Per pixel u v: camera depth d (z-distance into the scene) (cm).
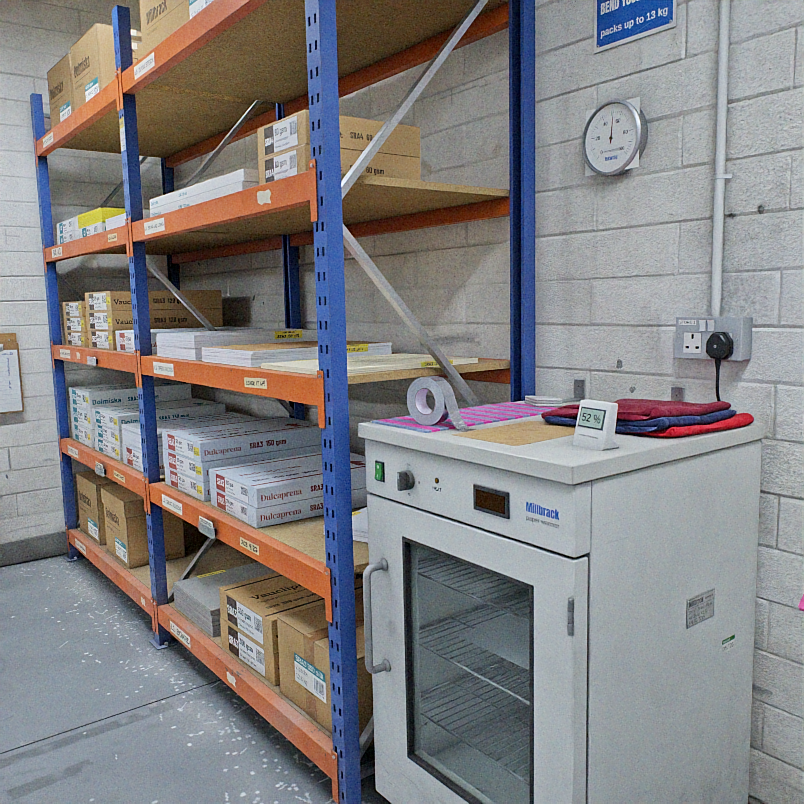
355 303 261.9
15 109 337.4
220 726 213.6
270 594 220.9
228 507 217.0
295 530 199.9
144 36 231.1
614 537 121.8
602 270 178.6
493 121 201.9
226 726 213.5
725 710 148.2
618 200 173.3
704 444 134.4
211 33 189.6
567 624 118.6
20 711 224.0
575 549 116.2
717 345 150.0
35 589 321.8
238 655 221.0
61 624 285.4
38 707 226.1
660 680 133.5
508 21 186.1
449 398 148.0
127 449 286.6
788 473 148.3
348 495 162.7
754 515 148.3
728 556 143.7
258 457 241.2
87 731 212.6
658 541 129.3
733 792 153.1
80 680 241.9
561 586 118.8
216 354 213.5
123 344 278.7
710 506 138.3
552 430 143.6
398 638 156.0
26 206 343.5
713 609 141.9
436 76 218.0
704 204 156.8
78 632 277.9
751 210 149.1
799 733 151.6
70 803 181.8
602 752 124.9
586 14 175.3
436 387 147.7
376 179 166.2
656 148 164.3
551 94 185.6
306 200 158.7
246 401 337.7
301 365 183.0
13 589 322.4
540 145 189.9
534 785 128.0
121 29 238.7
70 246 305.8
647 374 171.8
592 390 184.4
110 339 290.1
